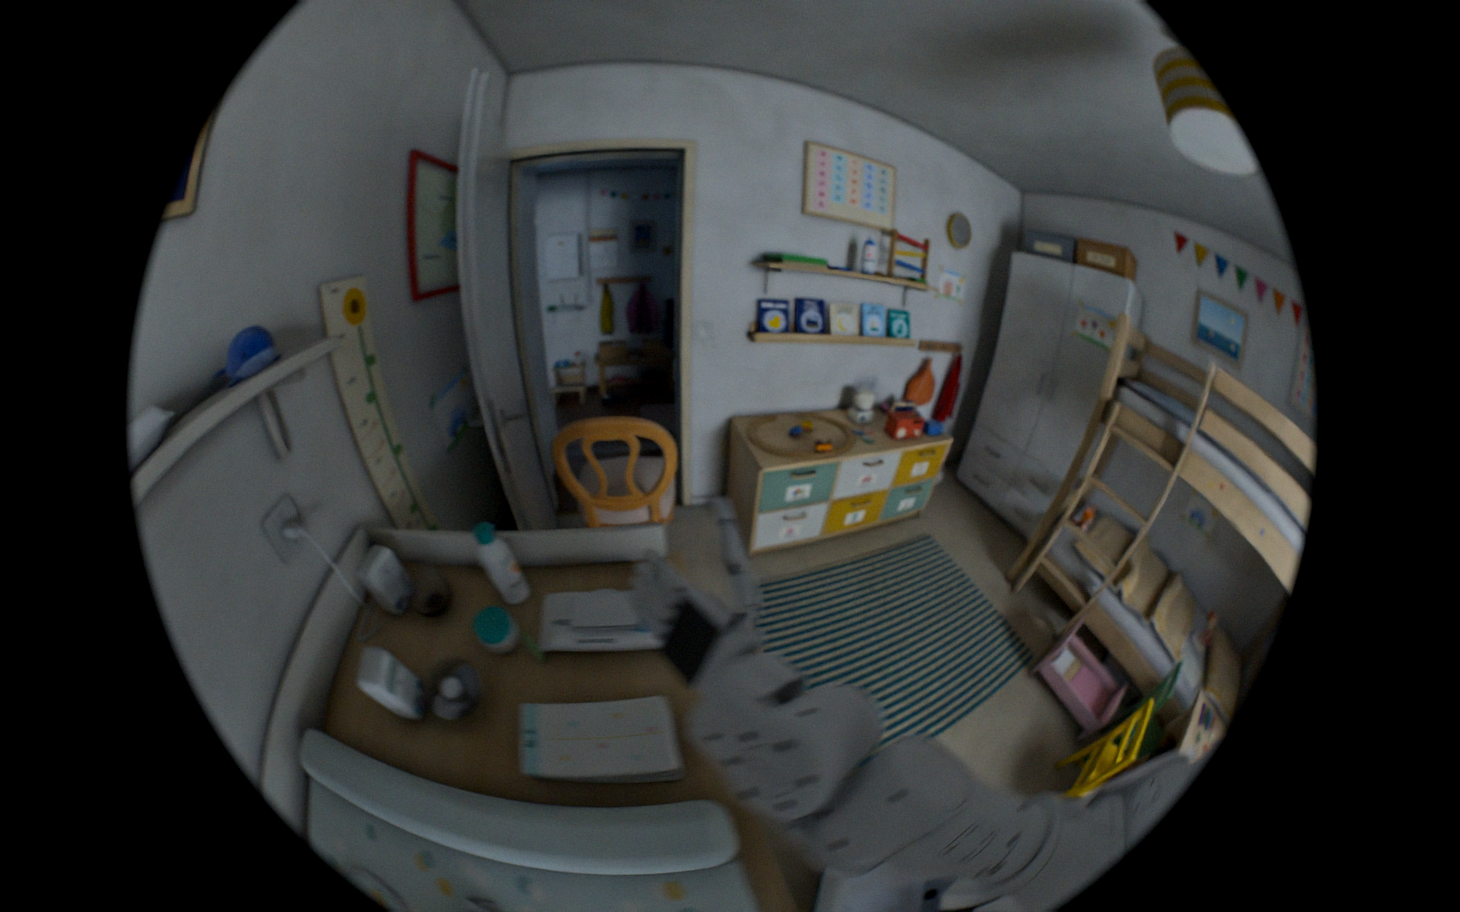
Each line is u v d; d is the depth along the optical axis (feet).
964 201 5.409
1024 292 5.206
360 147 0.938
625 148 3.966
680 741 1.051
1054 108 1.831
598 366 11.358
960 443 8.681
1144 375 3.298
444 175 2.228
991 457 6.620
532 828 0.441
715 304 5.404
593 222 10.050
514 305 4.618
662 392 12.697
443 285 2.723
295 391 0.911
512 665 1.250
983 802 0.226
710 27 2.448
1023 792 1.219
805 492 5.362
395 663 0.797
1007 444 6.144
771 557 5.835
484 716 0.944
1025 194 5.432
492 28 1.543
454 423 3.121
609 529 1.903
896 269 5.829
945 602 4.597
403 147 1.436
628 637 1.423
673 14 2.128
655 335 12.409
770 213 4.911
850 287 5.796
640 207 10.216
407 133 1.400
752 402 6.364
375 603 1.244
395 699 0.669
